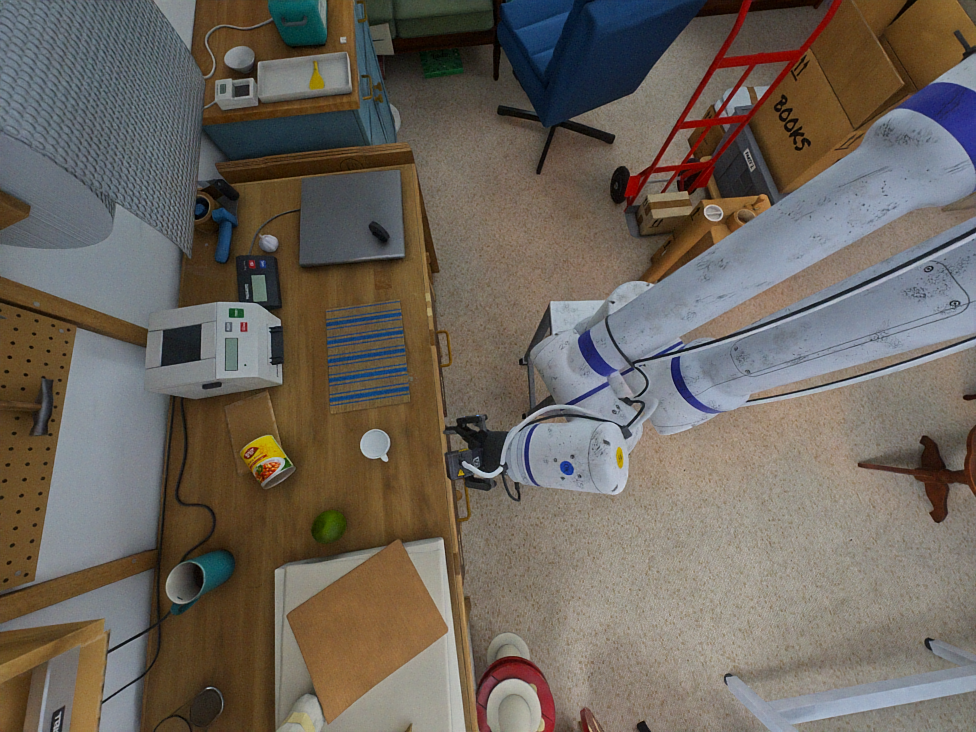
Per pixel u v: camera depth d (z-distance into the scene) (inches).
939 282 14.28
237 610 30.20
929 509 64.34
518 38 66.68
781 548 62.70
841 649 58.76
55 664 15.30
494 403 69.41
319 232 38.24
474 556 62.41
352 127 47.43
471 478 25.43
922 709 56.64
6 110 14.97
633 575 61.62
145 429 32.82
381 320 36.90
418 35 78.35
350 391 34.96
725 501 64.72
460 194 81.99
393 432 34.05
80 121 17.73
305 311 37.30
